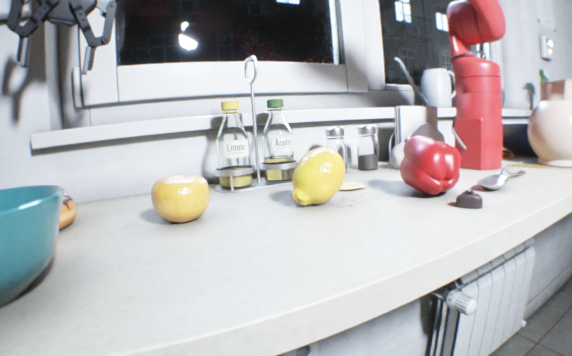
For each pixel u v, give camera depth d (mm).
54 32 498
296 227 308
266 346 164
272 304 174
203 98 664
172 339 144
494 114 518
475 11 485
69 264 238
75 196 496
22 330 142
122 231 326
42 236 174
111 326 154
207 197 350
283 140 533
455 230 259
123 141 520
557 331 1165
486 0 444
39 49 438
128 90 581
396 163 599
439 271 217
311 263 225
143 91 593
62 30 525
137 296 187
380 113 707
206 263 236
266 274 212
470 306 707
